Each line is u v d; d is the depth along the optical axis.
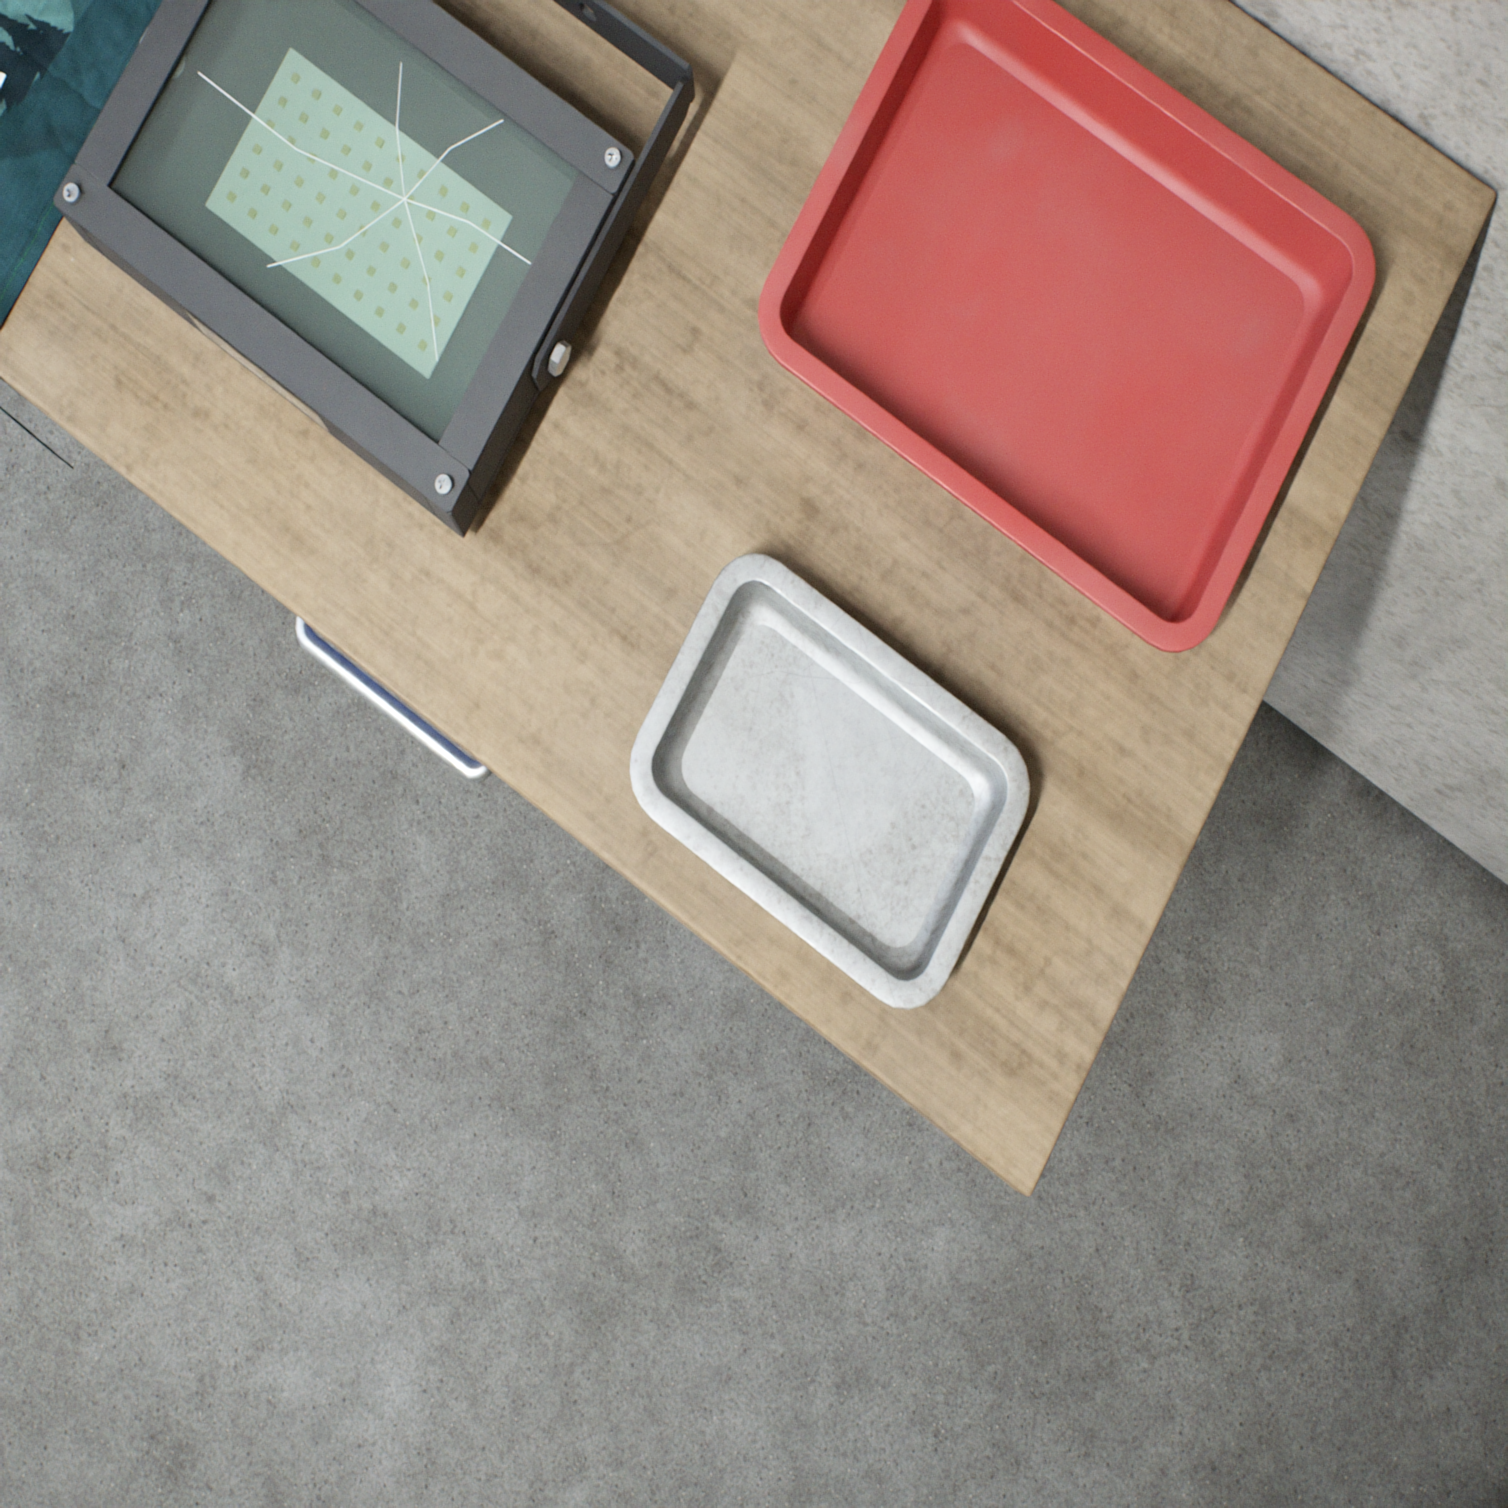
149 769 1.792
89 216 0.875
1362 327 0.907
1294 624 0.891
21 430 1.836
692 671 0.870
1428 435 1.163
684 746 0.887
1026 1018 0.872
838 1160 1.732
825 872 0.879
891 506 0.903
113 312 0.925
